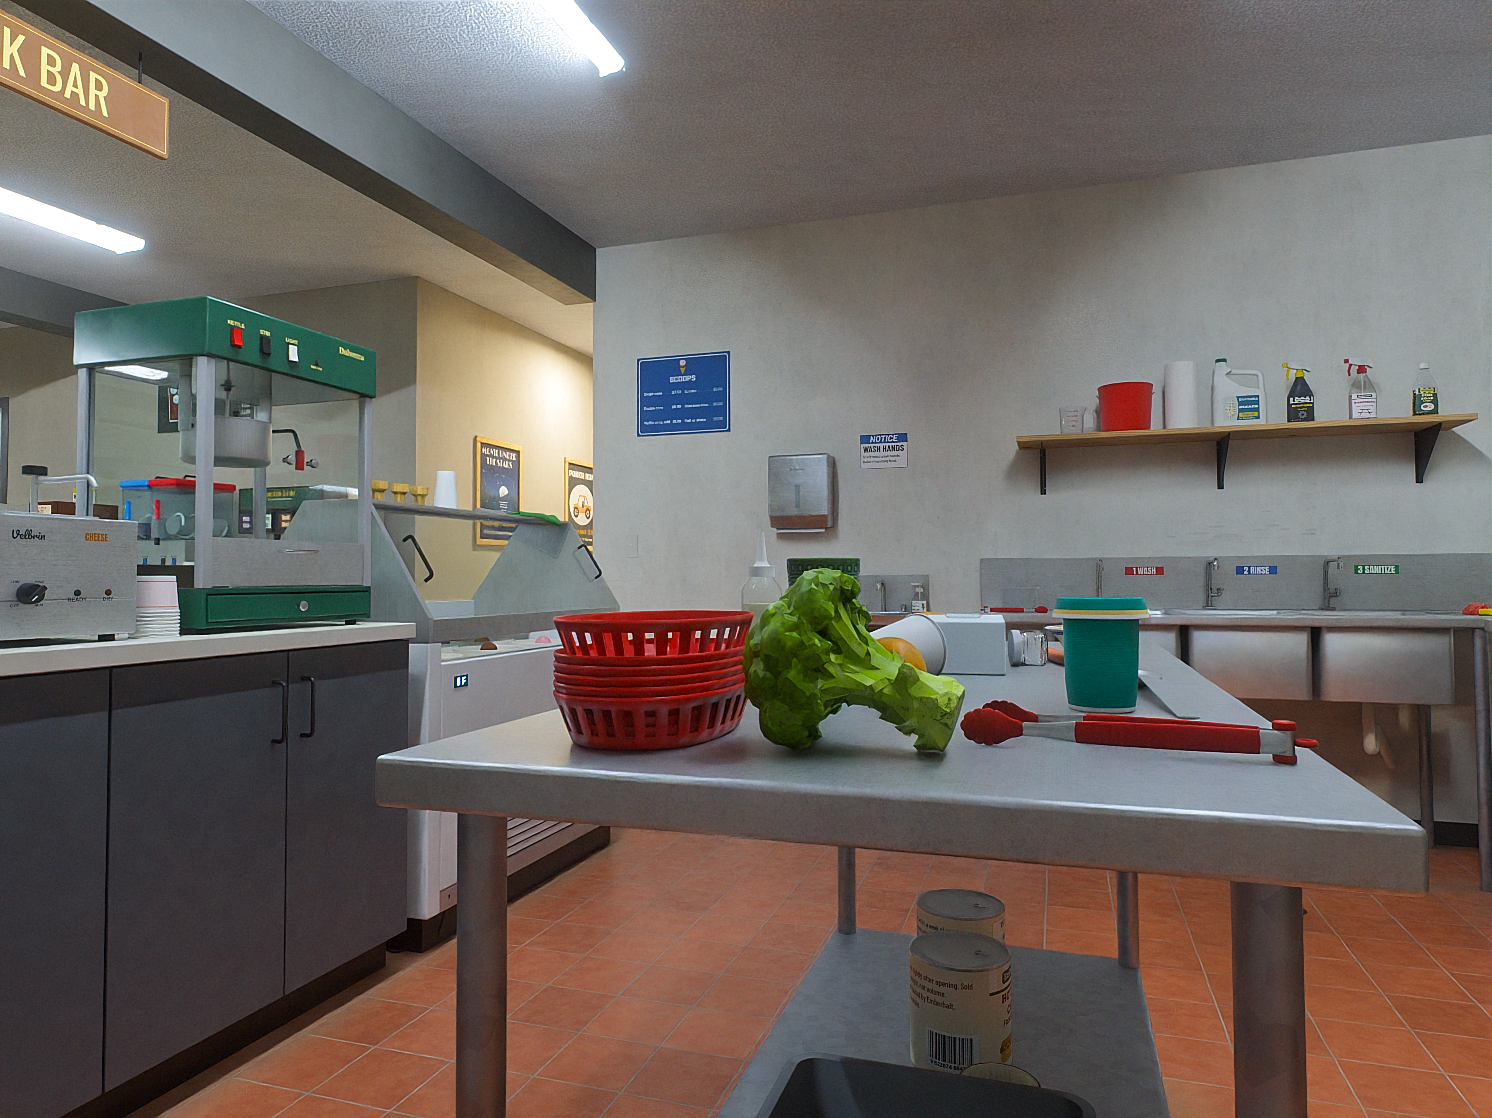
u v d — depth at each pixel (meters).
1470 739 3.610
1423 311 3.702
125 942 1.759
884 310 4.384
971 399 4.245
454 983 2.422
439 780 0.716
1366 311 3.764
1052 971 1.847
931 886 3.166
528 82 3.238
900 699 0.725
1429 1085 1.918
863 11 2.840
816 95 3.334
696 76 3.204
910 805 0.603
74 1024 1.666
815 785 0.627
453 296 5.611
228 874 1.978
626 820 0.666
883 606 4.290
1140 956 2.576
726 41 2.996
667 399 4.714
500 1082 0.757
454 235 3.907
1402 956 2.568
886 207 4.346
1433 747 3.648
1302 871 0.532
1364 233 3.775
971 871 3.325
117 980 1.743
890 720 0.740
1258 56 3.095
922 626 1.223
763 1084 1.439
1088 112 3.464
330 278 5.336
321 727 2.233
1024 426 4.169
